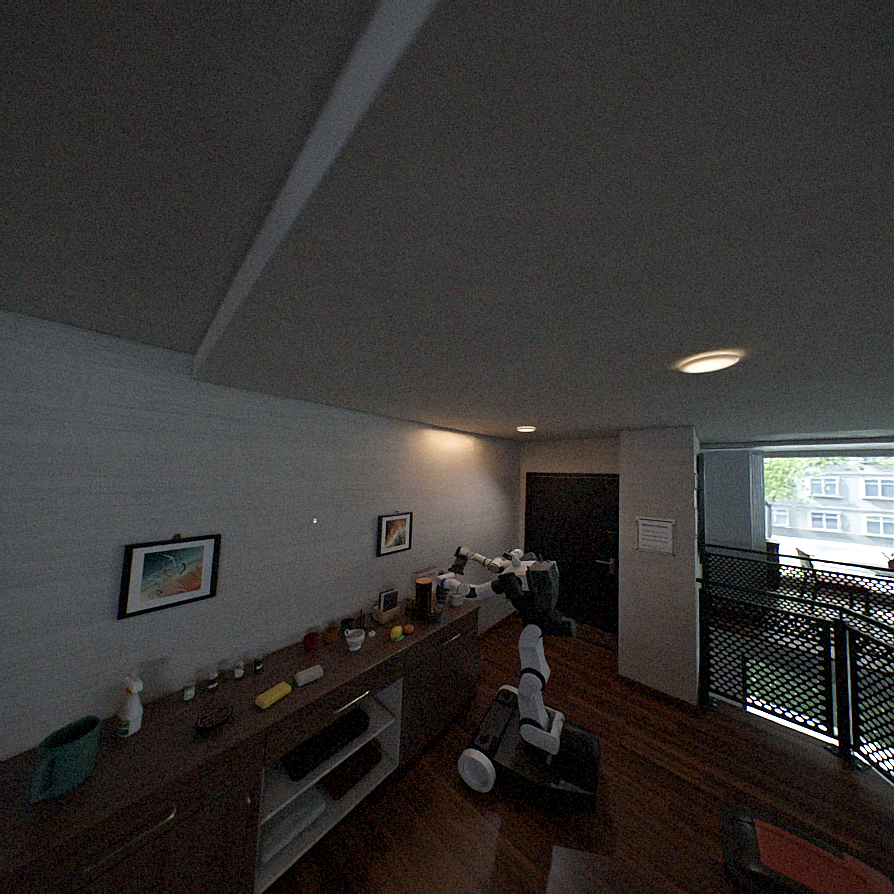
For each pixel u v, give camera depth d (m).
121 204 0.535
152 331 1.040
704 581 2.130
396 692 1.549
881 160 0.338
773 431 2.299
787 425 2.028
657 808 1.406
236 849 0.980
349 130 0.324
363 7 0.301
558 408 1.654
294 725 1.121
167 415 1.188
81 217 0.565
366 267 0.536
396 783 1.493
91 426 1.041
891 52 0.253
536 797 1.388
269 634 1.456
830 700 1.737
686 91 0.281
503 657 2.531
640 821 1.352
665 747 1.723
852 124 0.305
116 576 1.082
